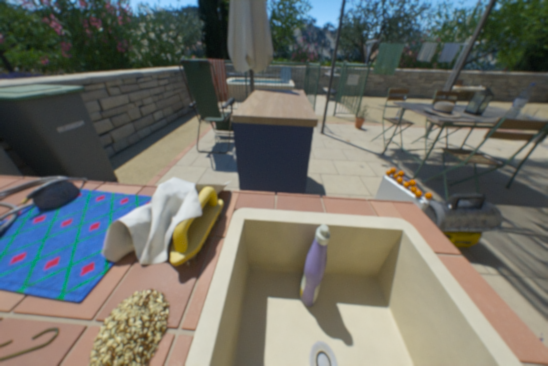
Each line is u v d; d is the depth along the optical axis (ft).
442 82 23.388
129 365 0.678
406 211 1.479
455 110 6.916
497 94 23.712
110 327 0.727
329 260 1.515
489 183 7.274
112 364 0.658
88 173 5.735
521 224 5.446
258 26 6.027
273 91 5.931
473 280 1.021
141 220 1.118
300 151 3.675
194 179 6.992
